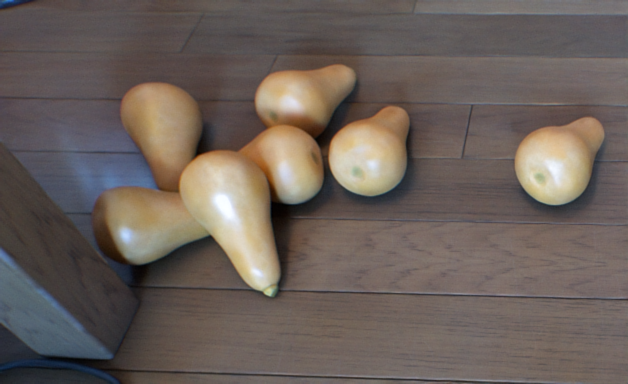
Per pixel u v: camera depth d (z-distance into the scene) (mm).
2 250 448
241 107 732
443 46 785
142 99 638
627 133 695
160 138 638
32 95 751
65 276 501
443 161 677
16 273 463
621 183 654
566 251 608
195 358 553
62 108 737
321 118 668
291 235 626
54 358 556
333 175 669
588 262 601
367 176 612
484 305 577
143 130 638
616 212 633
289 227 632
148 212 569
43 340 532
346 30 808
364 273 599
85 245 519
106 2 854
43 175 679
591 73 751
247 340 562
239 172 557
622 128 699
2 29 825
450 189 655
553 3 830
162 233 578
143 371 550
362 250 614
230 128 713
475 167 671
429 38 795
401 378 539
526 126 704
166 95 647
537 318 568
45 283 483
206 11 838
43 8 849
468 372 540
